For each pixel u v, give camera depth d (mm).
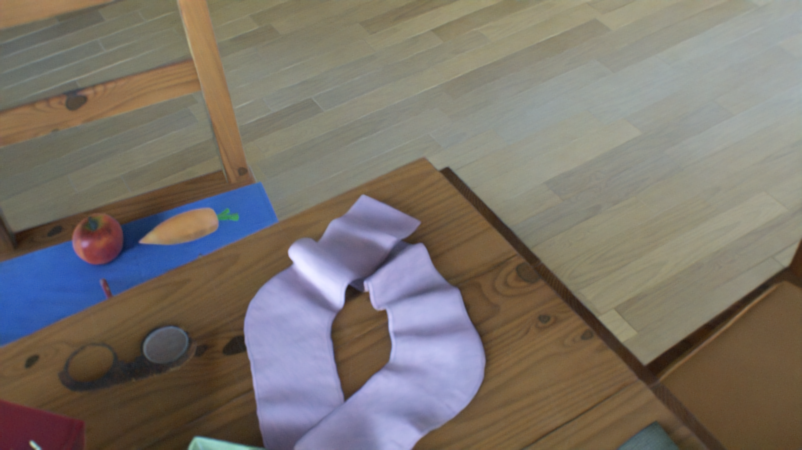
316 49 2413
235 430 767
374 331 830
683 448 731
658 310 1753
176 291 877
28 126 1248
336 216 934
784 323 1140
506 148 2099
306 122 2207
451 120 2180
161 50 2453
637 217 1925
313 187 2048
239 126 2212
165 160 2142
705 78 2231
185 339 837
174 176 2101
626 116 2151
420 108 2218
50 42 2511
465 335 813
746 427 1044
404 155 2103
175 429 774
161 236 1289
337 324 838
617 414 756
